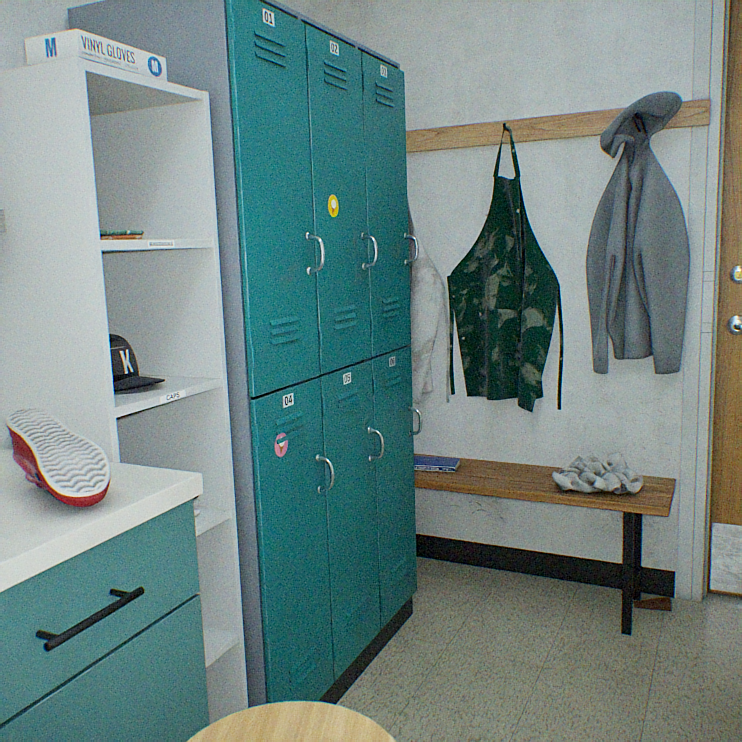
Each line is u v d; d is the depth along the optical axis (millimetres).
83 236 1292
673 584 2654
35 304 1369
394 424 2355
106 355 1320
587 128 2528
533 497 2475
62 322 1346
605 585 2761
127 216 1672
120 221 1683
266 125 1653
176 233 1620
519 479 2615
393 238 2294
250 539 1712
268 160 1665
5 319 1410
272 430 1722
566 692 2126
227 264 1621
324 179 1895
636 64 2449
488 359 2698
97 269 1294
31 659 958
